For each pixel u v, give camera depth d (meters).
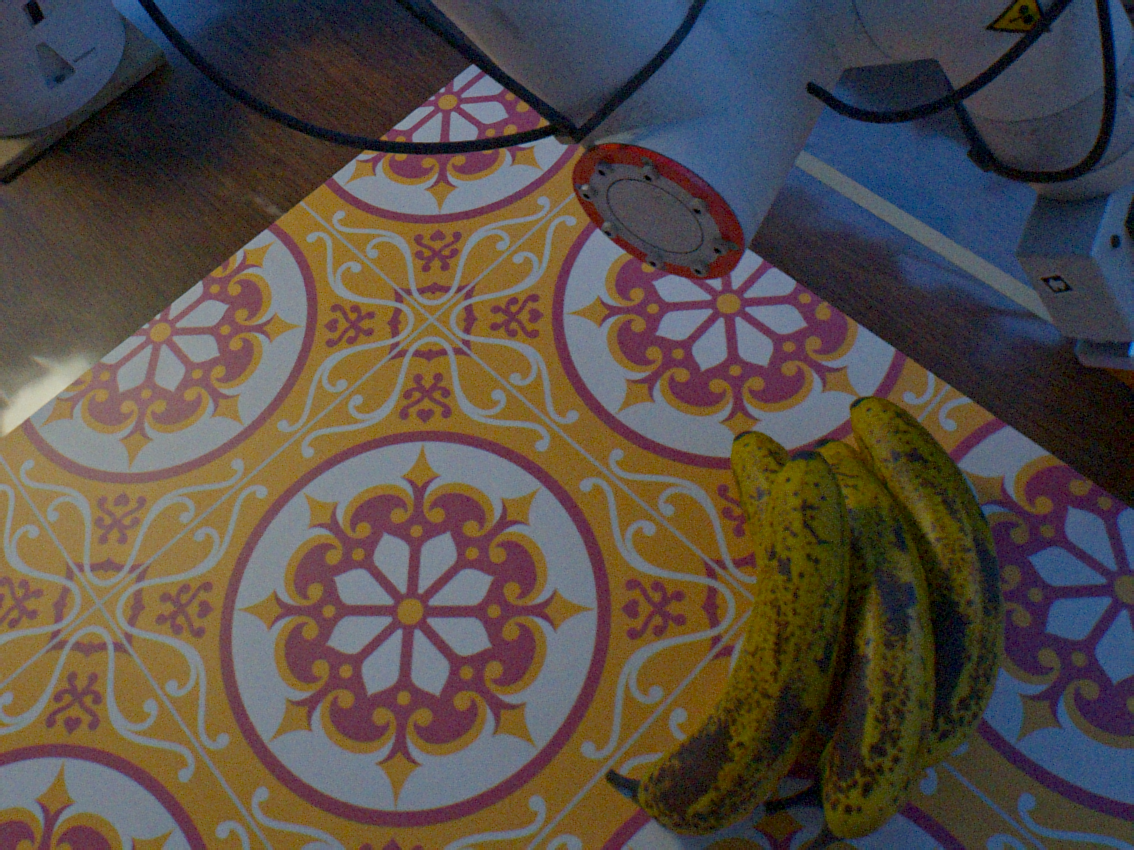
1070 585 0.572
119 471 0.729
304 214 0.840
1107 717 0.528
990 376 0.656
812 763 0.544
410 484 0.687
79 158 0.923
